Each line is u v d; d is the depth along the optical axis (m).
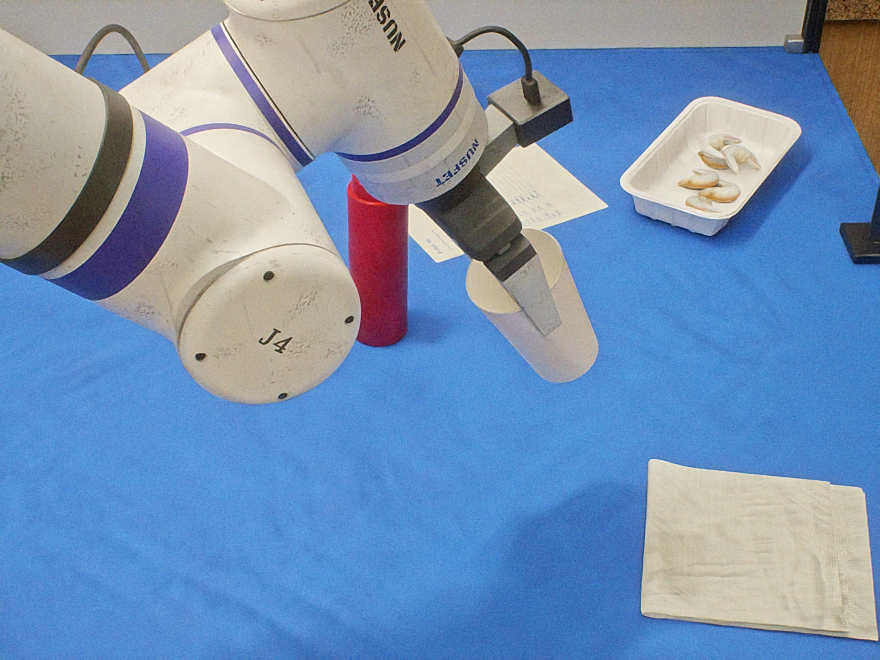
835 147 1.789
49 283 1.567
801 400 1.445
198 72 0.932
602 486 1.353
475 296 1.187
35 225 0.751
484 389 1.451
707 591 1.255
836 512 1.328
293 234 0.824
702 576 1.268
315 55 0.916
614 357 1.490
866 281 1.590
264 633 1.220
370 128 0.966
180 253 0.790
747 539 1.301
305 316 0.828
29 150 0.732
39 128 0.734
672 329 1.524
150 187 0.774
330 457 1.376
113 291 0.795
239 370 0.834
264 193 0.837
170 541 1.295
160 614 1.234
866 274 1.599
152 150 0.780
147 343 1.496
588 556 1.289
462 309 1.544
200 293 0.805
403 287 1.468
